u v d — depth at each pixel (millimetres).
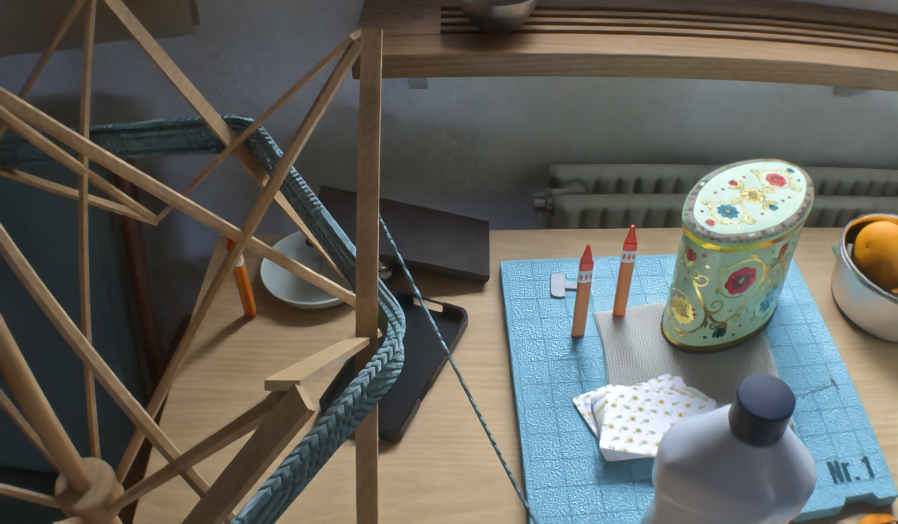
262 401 219
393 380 354
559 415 618
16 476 963
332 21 899
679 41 794
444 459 605
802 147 1016
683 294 628
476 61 775
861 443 582
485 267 750
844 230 713
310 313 727
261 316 724
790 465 365
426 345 692
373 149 368
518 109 982
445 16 846
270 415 211
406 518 565
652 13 850
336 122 992
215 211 1084
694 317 633
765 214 596
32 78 465
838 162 1031
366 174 366
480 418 388
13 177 500
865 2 889
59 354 883
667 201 928
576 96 970
